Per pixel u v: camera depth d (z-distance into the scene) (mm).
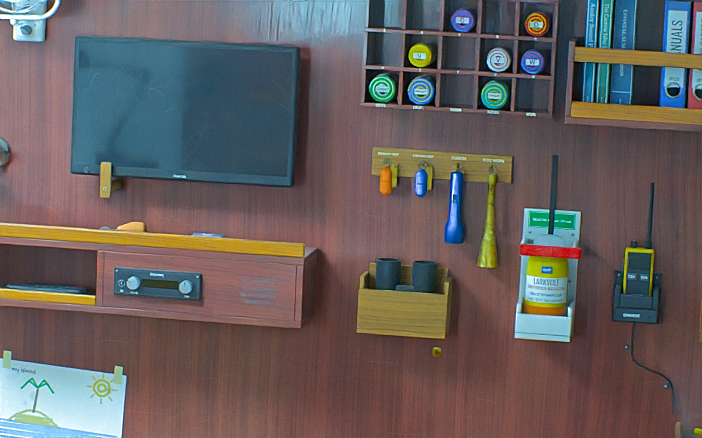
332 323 4487
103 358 4577
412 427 4487
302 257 4306
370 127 4424
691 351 4374
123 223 4533
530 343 4425
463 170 4392
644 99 4327
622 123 4087
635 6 4121
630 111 4081
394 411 4489
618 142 4346
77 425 4604
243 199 4485
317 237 4470
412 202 4429
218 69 4366
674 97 4113
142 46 4385
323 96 4432
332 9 4407
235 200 4488
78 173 4443
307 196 4463
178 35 4465
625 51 4080
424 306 4365
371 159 4432
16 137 4549
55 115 4529
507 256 4411
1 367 4616
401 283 4445
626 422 4413
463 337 4446
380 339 4475
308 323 4496
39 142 4542
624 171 4351
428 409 4477
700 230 4341
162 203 4514
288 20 4424
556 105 4357
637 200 4354
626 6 4122
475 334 4442
